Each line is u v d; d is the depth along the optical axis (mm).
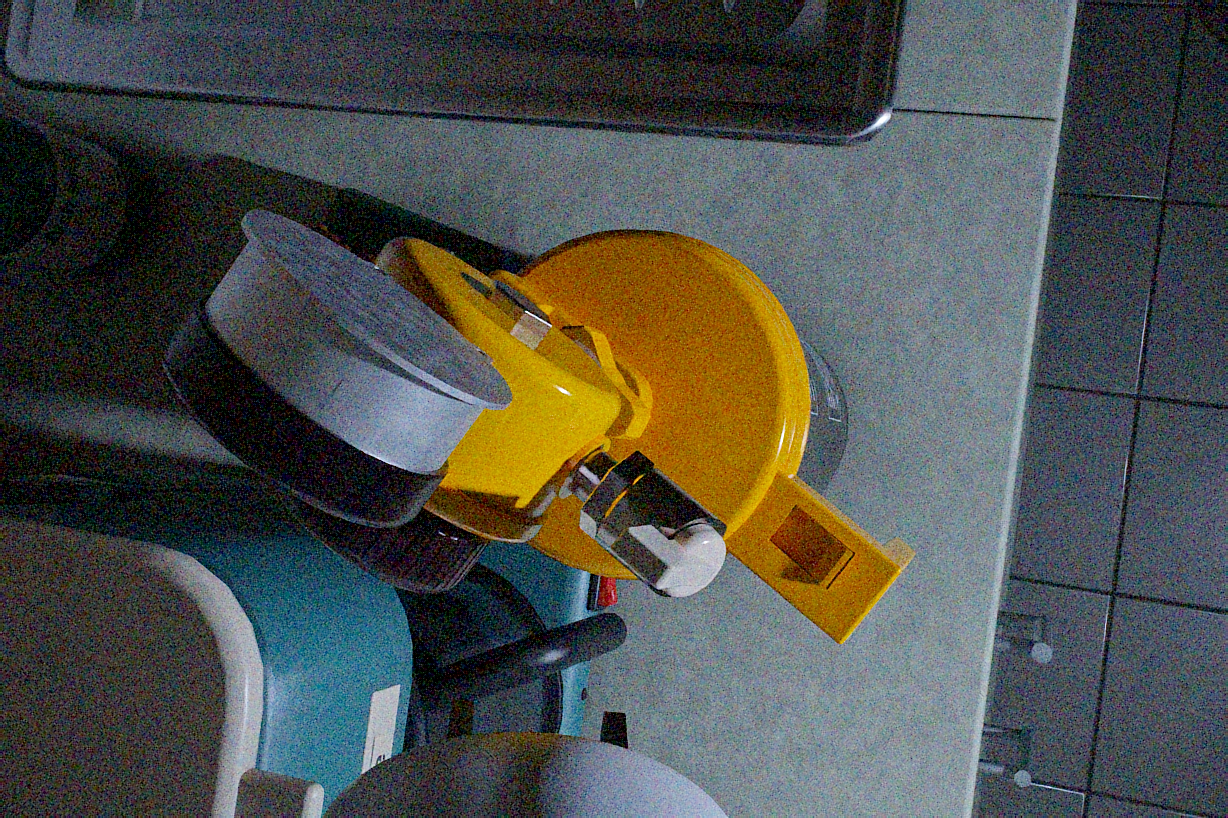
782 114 659
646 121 679
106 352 769
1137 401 1454
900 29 647
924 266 639
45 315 783
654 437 446
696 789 234
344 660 437
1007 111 633
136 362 763
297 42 742
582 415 315
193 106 762
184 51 763
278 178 743
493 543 654
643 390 438
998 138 633
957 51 641
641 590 670
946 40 642
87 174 715
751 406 437
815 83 657
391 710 468
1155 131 1462
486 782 218
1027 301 625
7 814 398
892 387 640
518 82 702
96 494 534
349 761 445
